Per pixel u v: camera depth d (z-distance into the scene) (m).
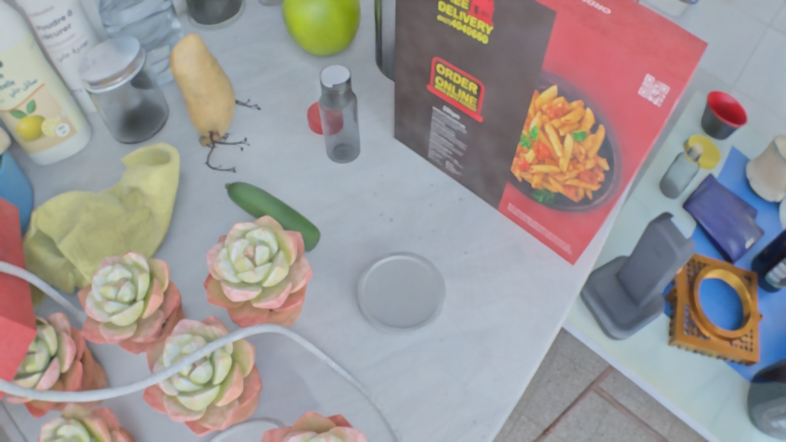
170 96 0.524
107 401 0.332
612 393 1.207
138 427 0.323
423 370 0.356
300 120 0.499
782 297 0.554
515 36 0.295
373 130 0.491
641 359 0.518
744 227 0.593
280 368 0.356
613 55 0.251
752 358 0.487
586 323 0.546
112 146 0.482
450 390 0.348
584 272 0.402
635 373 0.509
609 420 1.166
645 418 1.161
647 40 0.249
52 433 0.240
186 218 0.430
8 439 0.415
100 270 0.299
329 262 0.407
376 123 0.496
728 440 0.454
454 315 0.381
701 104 0.770
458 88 0.367
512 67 0.314
